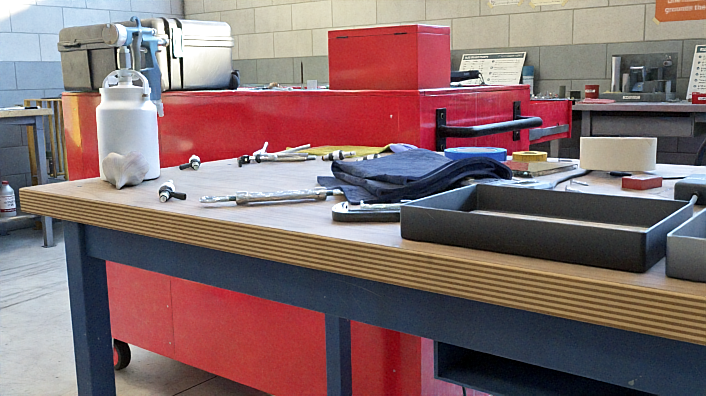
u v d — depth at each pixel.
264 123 1.904
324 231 0.760
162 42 1.248
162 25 2.119
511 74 4.359
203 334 2.195
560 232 0.612
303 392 1.958
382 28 1.741
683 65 3.831
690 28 3.784
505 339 0.681
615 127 3.557
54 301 3.493
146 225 0.927
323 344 1.885
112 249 1.074
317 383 1.920
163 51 2.129
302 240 0.758
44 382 2.552
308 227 0.782
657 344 0.593
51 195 1.064
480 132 1.649
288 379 1.988
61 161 5.323
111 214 0.973
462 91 1.741
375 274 0.703
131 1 5.826
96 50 2.281
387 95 1.645
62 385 2.523
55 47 5.344
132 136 1.145
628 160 1.084
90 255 1.115
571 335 0.639
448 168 0.937
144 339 2.397
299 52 5.496
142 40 1.199
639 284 0.549
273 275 0.866
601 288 0.564
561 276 0.583
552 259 0.621
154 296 2.326
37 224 5.214
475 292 0.635
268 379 2.040
